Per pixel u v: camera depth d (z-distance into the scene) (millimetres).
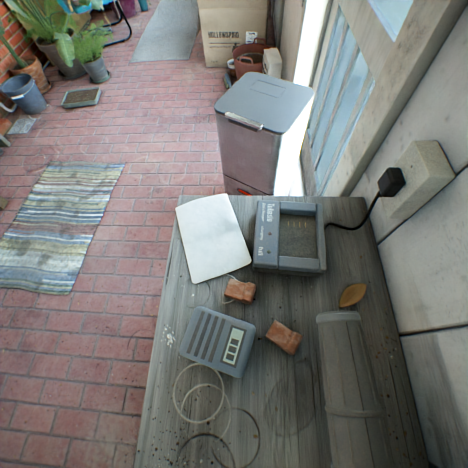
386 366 403
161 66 2401
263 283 484
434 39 330
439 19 309
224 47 2160
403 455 345
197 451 362
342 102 977
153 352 434
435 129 348
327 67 1163
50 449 984
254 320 452
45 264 1402
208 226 542
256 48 2065
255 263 454
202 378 410
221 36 2082
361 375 313
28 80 2077
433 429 337
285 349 398
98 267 1382
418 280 382
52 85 2369
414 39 356
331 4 1050
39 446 991
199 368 418
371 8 698
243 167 1037
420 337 373
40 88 2265
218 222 544
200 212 553
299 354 420
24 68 2062
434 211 351
